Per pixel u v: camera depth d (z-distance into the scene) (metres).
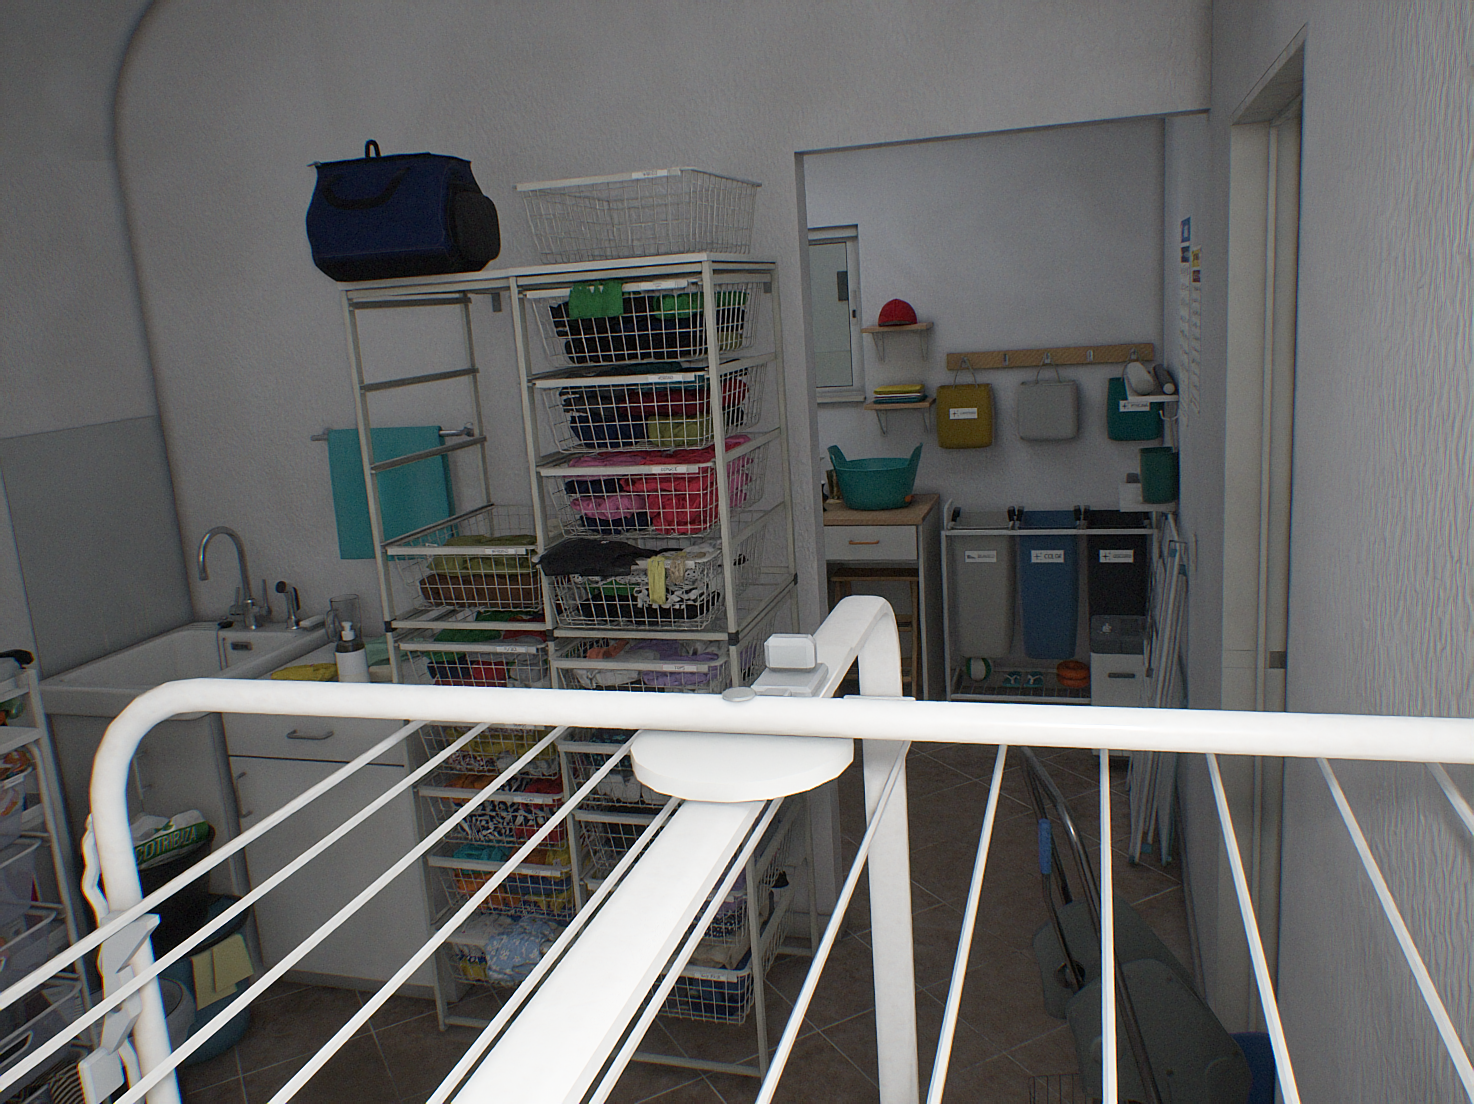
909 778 4.388
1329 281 1.232
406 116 3.173
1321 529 1.284
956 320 5.020
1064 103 2.703
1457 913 0.789
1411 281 0.901
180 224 3.450
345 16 3.161
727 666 2.688
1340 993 1.189
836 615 0.696
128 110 3.417
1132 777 4.112
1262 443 2.295
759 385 2.842
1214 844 2.594
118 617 3.458
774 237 2.960
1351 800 1.131
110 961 0.594
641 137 3.002
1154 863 3.638
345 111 3.222
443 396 3.325
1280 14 1.568
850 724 0.465
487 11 3.046
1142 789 3.627
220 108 3.330
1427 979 0.450
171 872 2.876
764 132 2.911
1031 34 2.692
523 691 0.511
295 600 3.579
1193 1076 1.882
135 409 3.527
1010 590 4.833
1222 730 0.426
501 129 3.105
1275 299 2.243
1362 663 1.080
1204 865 2.866
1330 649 1.235
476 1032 3.021
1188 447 3.368
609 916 0.372
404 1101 2.774
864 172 4.996
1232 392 2.300
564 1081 0.297
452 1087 0.430
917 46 2.767
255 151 3.327
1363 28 1.065
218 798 3.117
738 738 0.483
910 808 4.136
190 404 3.578
